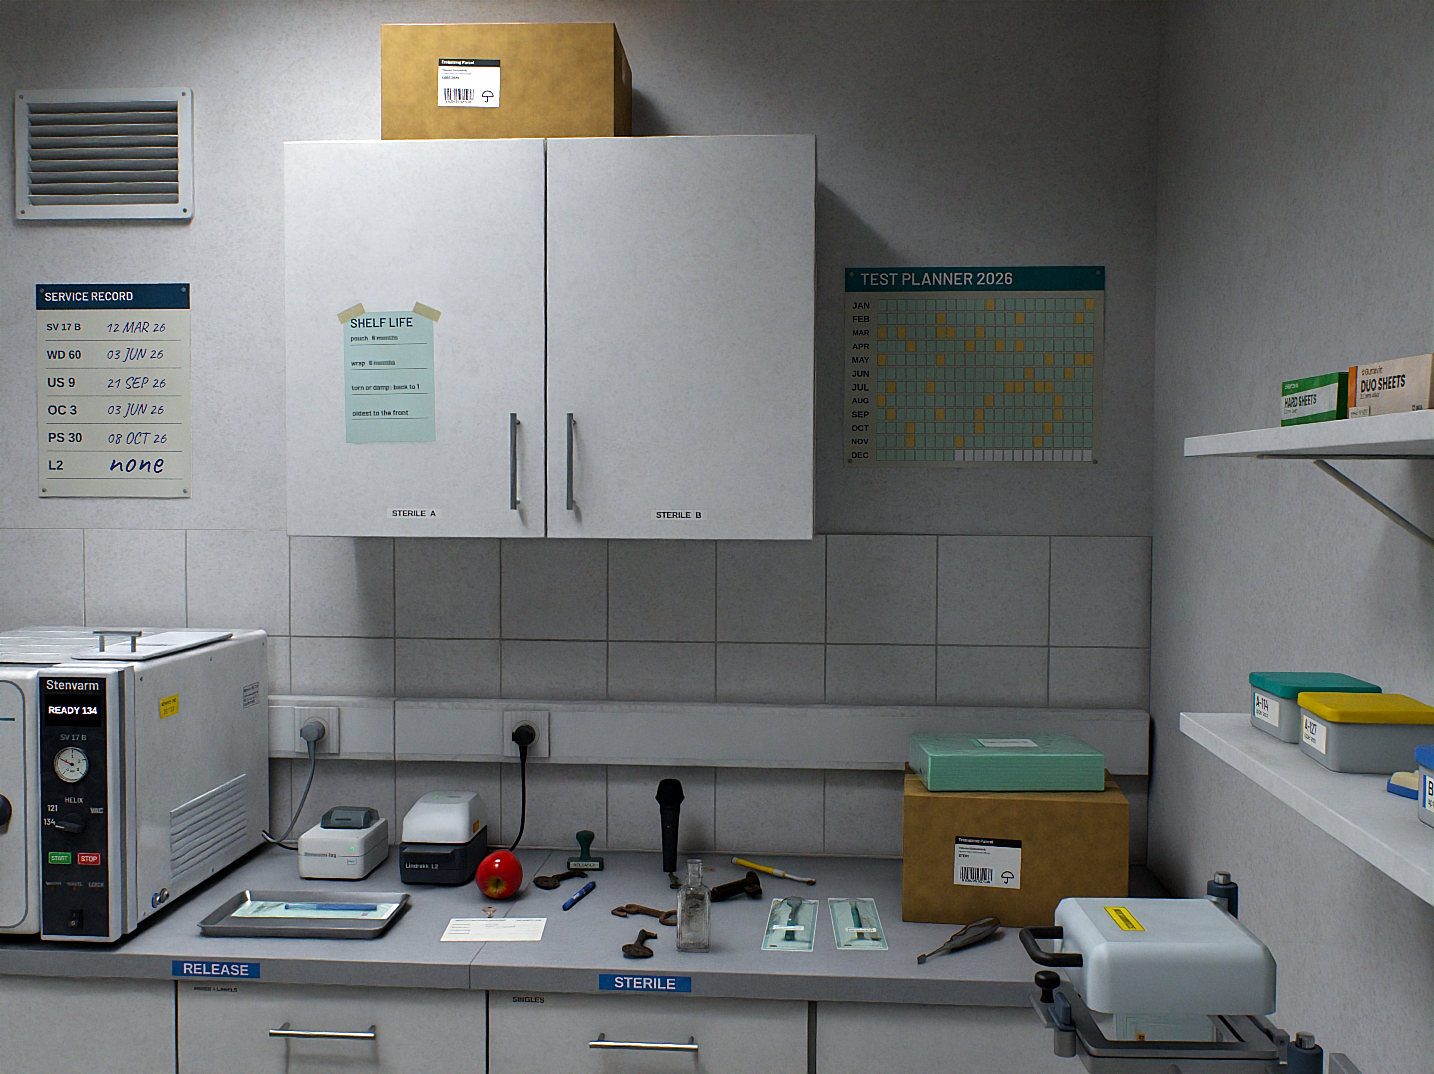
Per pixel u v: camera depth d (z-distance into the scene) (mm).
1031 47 2454
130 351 2597
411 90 2234
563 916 2171
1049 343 2468
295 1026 1999
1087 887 2107
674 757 2493
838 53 2480
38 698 1985
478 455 2222
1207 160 2127
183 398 2592
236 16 2561
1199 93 2175
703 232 2182
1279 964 1767
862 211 2487
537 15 2519
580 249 2197
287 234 2232
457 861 2322
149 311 2591
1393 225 1429
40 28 2590
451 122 2233
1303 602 1688
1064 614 2479
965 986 1903
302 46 2554
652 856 2520
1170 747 2326
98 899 1988
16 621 2628
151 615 2608
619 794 2552
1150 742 2468
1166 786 2351
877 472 2502
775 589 2516
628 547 2534
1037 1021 1917
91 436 2609
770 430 2185
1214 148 2089
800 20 2483
